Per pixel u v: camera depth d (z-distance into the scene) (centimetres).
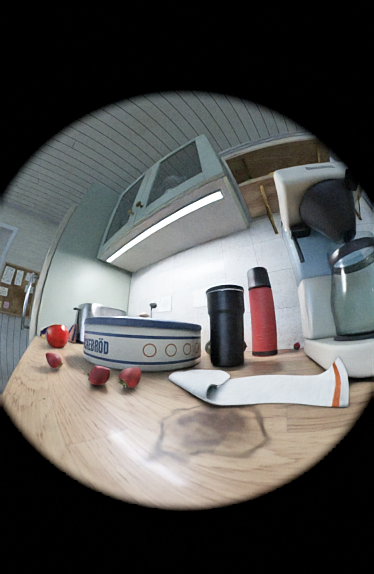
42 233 123.1
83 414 6.5
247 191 42.9
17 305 95.1
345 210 9.8
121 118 42.3
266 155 40.6
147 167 96.5
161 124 54.4
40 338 40.1
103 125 43.7
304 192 14.5
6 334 77.6
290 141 27.6
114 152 73.6
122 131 54.8
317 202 13.1
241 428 6.3
